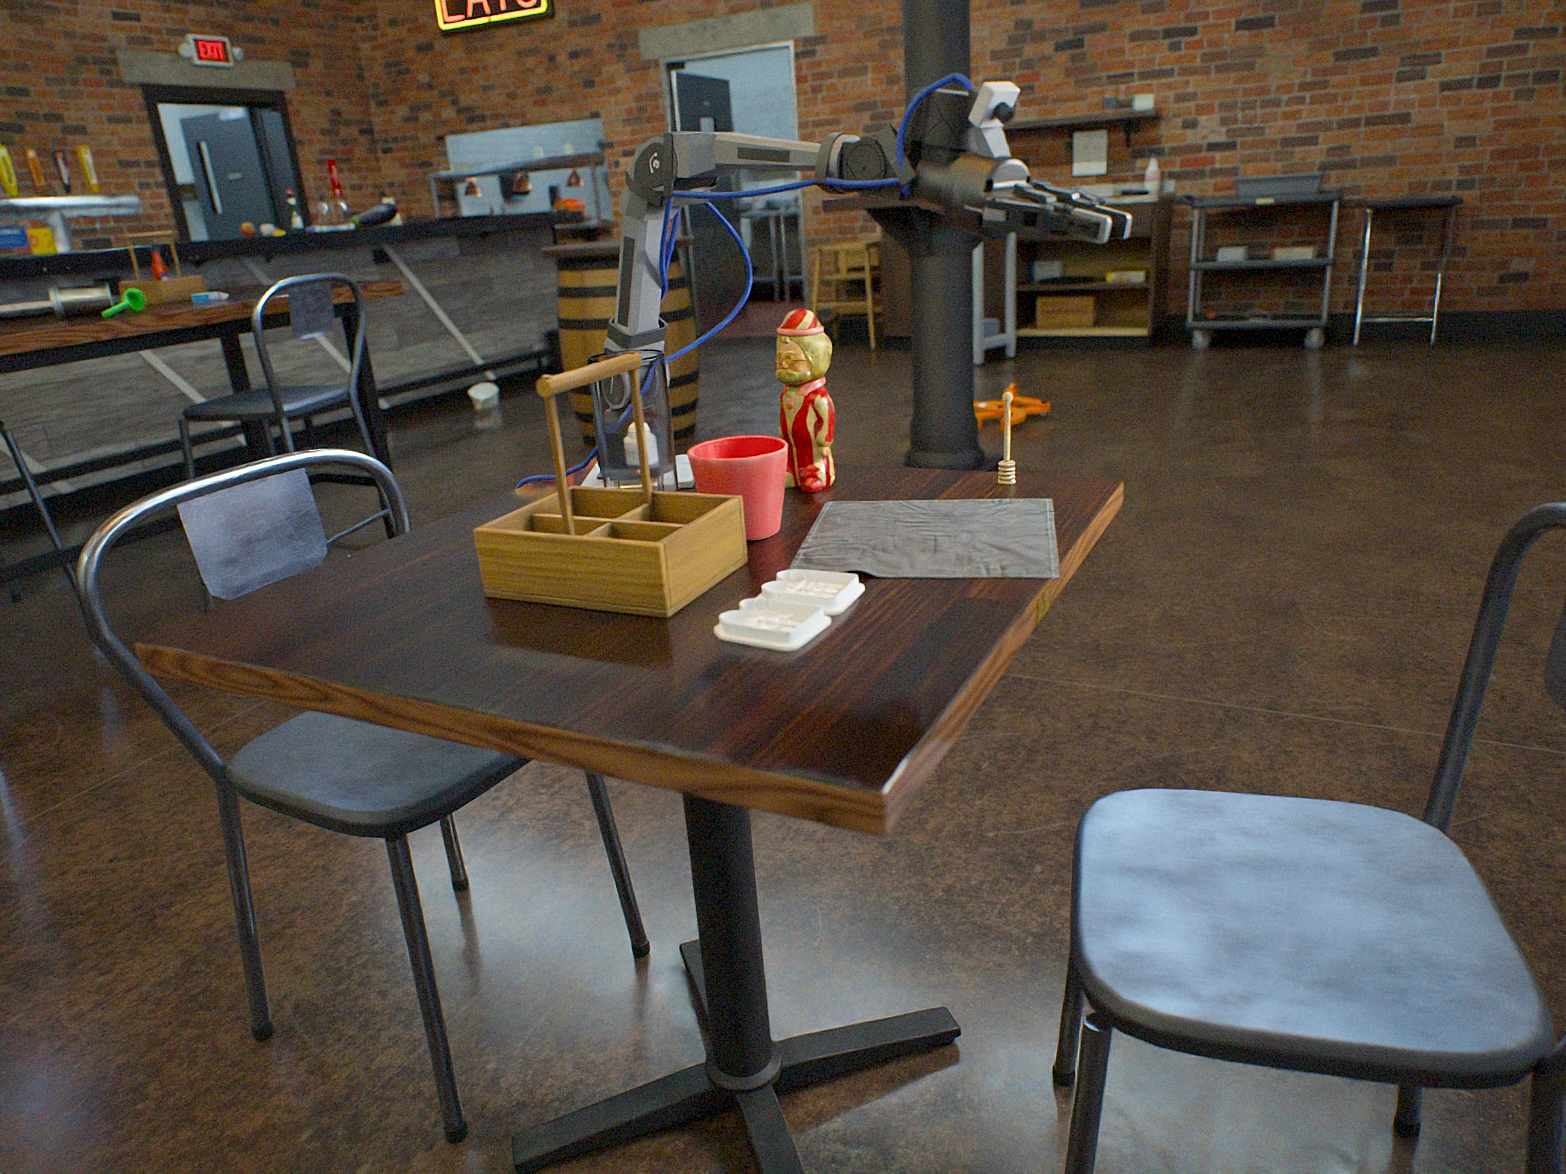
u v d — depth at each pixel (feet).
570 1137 4.336
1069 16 22.274
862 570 3.358
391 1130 4.588
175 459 16.966
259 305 9.403
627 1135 4.392
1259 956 3.111
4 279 13.878
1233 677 8.012
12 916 6.244
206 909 6.175
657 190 4.032
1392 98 20.263
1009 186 3.256
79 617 11.113
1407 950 3.089
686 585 3.236
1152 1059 4.661
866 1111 4.507
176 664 3.224
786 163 3.721
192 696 9.021
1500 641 8.267
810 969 5.348
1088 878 3.480
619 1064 4.848
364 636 3.195
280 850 6.704
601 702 2.662
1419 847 3.520
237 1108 4.762
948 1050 4.790
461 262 21.916
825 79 25.032
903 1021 4.805
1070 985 4.330
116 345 9.788
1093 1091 3.048
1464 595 9.145
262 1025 5.123
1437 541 10.419
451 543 4.031
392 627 3.249
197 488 4.636
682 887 6.055
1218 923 3.263
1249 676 8.009
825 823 2.273
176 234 26.682
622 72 27.334
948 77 3.280
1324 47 20.475
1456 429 14.372
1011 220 3.072
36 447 15.147
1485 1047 2.721
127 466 16.311
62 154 17.116
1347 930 3.194
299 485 5.083
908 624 2.991
